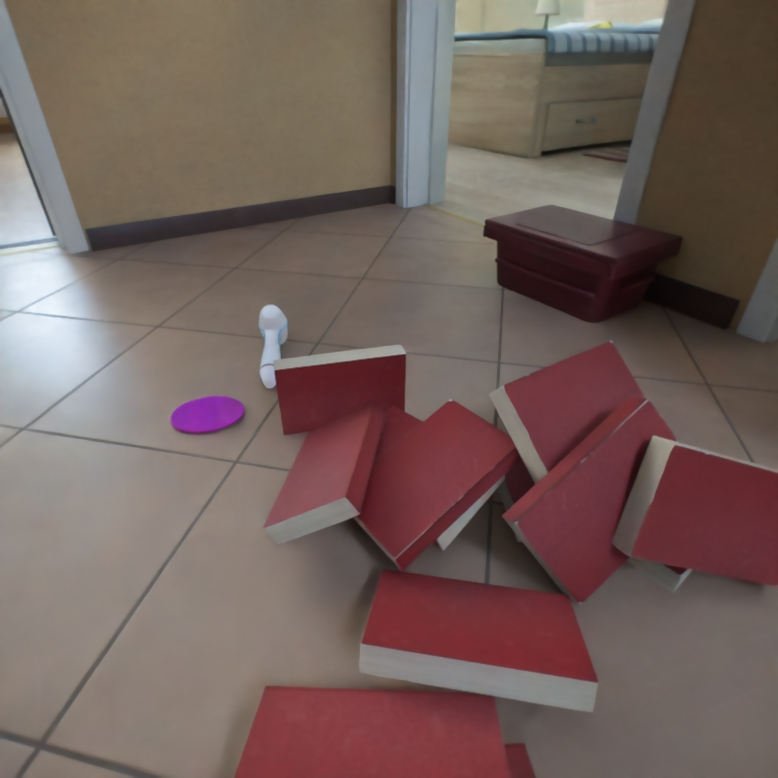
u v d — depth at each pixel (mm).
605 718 401
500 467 514
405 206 1746
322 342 929
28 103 1165
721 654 443
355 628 465
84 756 381
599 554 470
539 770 372
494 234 1078
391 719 358
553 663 377
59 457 665
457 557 530
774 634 459
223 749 384
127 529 563
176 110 1334
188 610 481
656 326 979
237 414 732
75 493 610
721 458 445
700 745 385
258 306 1064
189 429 703
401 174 1693
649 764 375
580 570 466
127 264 1282
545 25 4332
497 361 869
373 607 430
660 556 454
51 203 1278
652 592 495
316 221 1609
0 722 400
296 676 429
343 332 962
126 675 430
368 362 666
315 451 608
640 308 1048
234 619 473
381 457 566
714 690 418
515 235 1033
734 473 451
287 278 1197
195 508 589
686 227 981
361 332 962
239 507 590
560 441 505
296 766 326
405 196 1726
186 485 621
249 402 769
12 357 887
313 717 361
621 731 393
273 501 598
